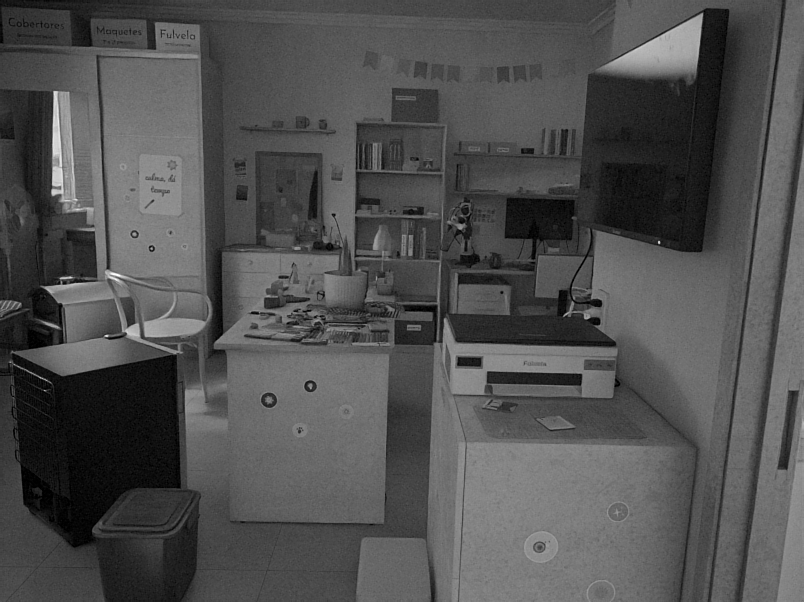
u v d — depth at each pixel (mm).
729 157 1231
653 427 1418
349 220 5422
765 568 1248
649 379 1579
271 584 2290
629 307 1724
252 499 2665
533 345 1565
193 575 2316
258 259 5019
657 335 1539
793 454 1207
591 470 1321
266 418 2605
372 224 5412
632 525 1344
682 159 1257
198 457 3287
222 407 3997
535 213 5270
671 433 1387
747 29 1181
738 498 1221
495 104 5282
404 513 2803
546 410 1496
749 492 1219
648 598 1375
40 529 2592
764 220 1130
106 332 4245
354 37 5168
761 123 1108
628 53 1568
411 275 5494
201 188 4783
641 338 1636
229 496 2661
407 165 5120
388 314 3115
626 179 1557
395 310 3244
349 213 5412
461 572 1355
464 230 4912
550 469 1319
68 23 4679
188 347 4996
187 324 4082
